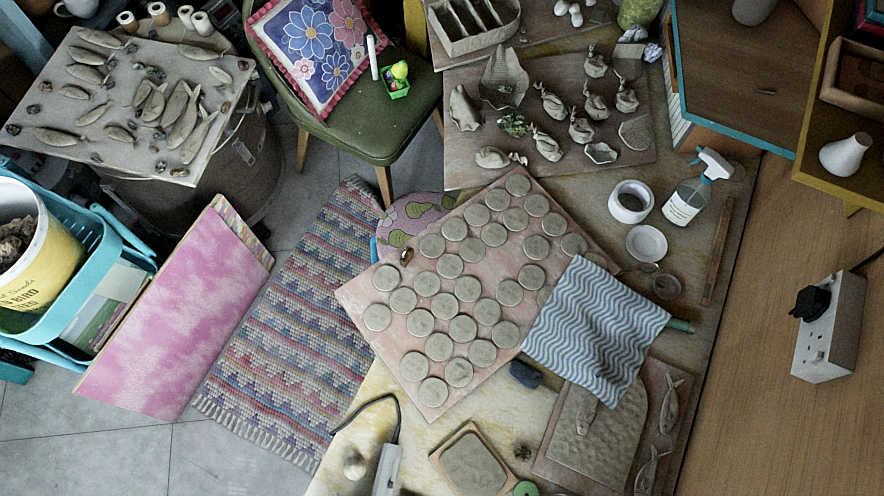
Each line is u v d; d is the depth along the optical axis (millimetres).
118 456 1794
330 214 2180
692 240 1336
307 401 1876
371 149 1778
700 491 994
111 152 1492
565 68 1546
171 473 1776
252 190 1882
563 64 1552
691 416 1161
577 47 1592
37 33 1712
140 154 1491
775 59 1181
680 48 1188
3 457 1783
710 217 1364
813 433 743
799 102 1132
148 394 1652
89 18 1918
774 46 1197
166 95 1577
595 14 1622
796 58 1184
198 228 1593
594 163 1414
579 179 1403
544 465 1107
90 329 1551
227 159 1679
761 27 1220
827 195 996
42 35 1730
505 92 1491
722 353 1165
